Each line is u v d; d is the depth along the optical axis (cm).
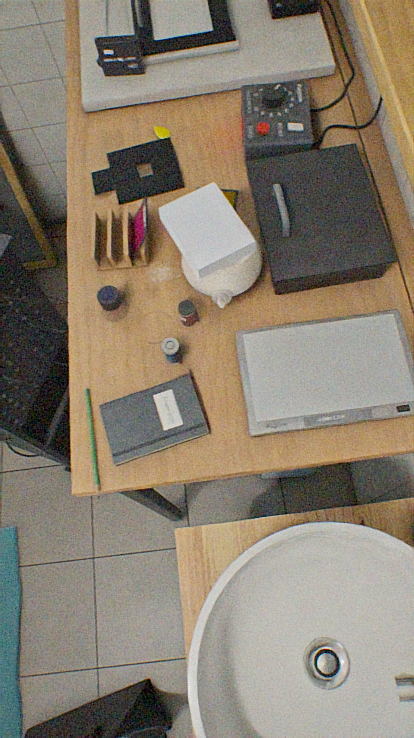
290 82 90.4
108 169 93.2
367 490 137.6
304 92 89.3
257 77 95.8
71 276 86.0
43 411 130.3
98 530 154.6
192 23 100.4
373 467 128.5
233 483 156.4
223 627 72.1
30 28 127.5
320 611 73.4
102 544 153.0
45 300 111.5
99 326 82.1
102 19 105.0
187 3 102.7
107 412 75.3
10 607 147.7
